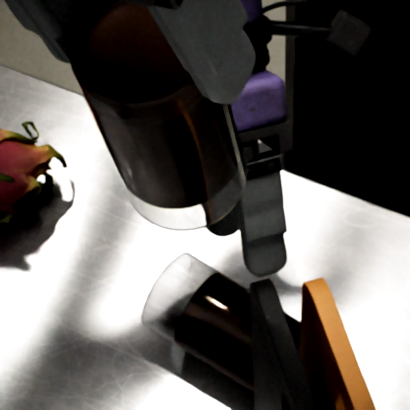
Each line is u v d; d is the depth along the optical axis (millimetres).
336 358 519
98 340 831
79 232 883
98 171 914
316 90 1384
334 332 526
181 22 385
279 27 698
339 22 701
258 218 700
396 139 1392
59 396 808
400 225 871
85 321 840
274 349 509
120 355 824
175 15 382
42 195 904
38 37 2118
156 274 859
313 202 887
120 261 867
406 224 871
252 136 678
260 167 687
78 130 938
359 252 860
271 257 717
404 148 1400
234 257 863
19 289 858
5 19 2147
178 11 379
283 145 688
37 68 2077
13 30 2131
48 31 450
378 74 1304
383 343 817
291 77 1399
